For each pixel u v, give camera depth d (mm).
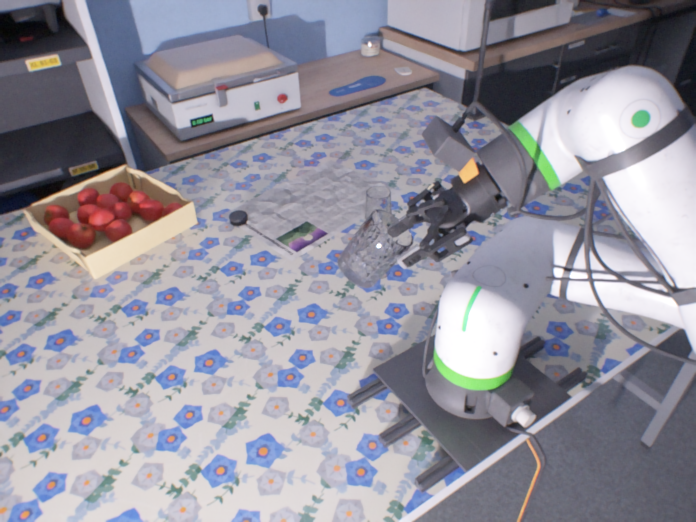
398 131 1821
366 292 1194
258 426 934
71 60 1561
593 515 1628
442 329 844
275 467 873
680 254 565
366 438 908
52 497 846
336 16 2426
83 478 869
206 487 850
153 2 1983
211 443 911
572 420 1887
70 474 875
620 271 823
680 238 555
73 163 1722
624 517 1620
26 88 1893
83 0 1497
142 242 1316
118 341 1104
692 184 530
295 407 962
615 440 1821
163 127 1960
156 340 1102
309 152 1724
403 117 1907
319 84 2239
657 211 550
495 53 2225
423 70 2325
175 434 927
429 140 686
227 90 1835
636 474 1724
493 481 1723
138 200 1431
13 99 1889
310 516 808
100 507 830
